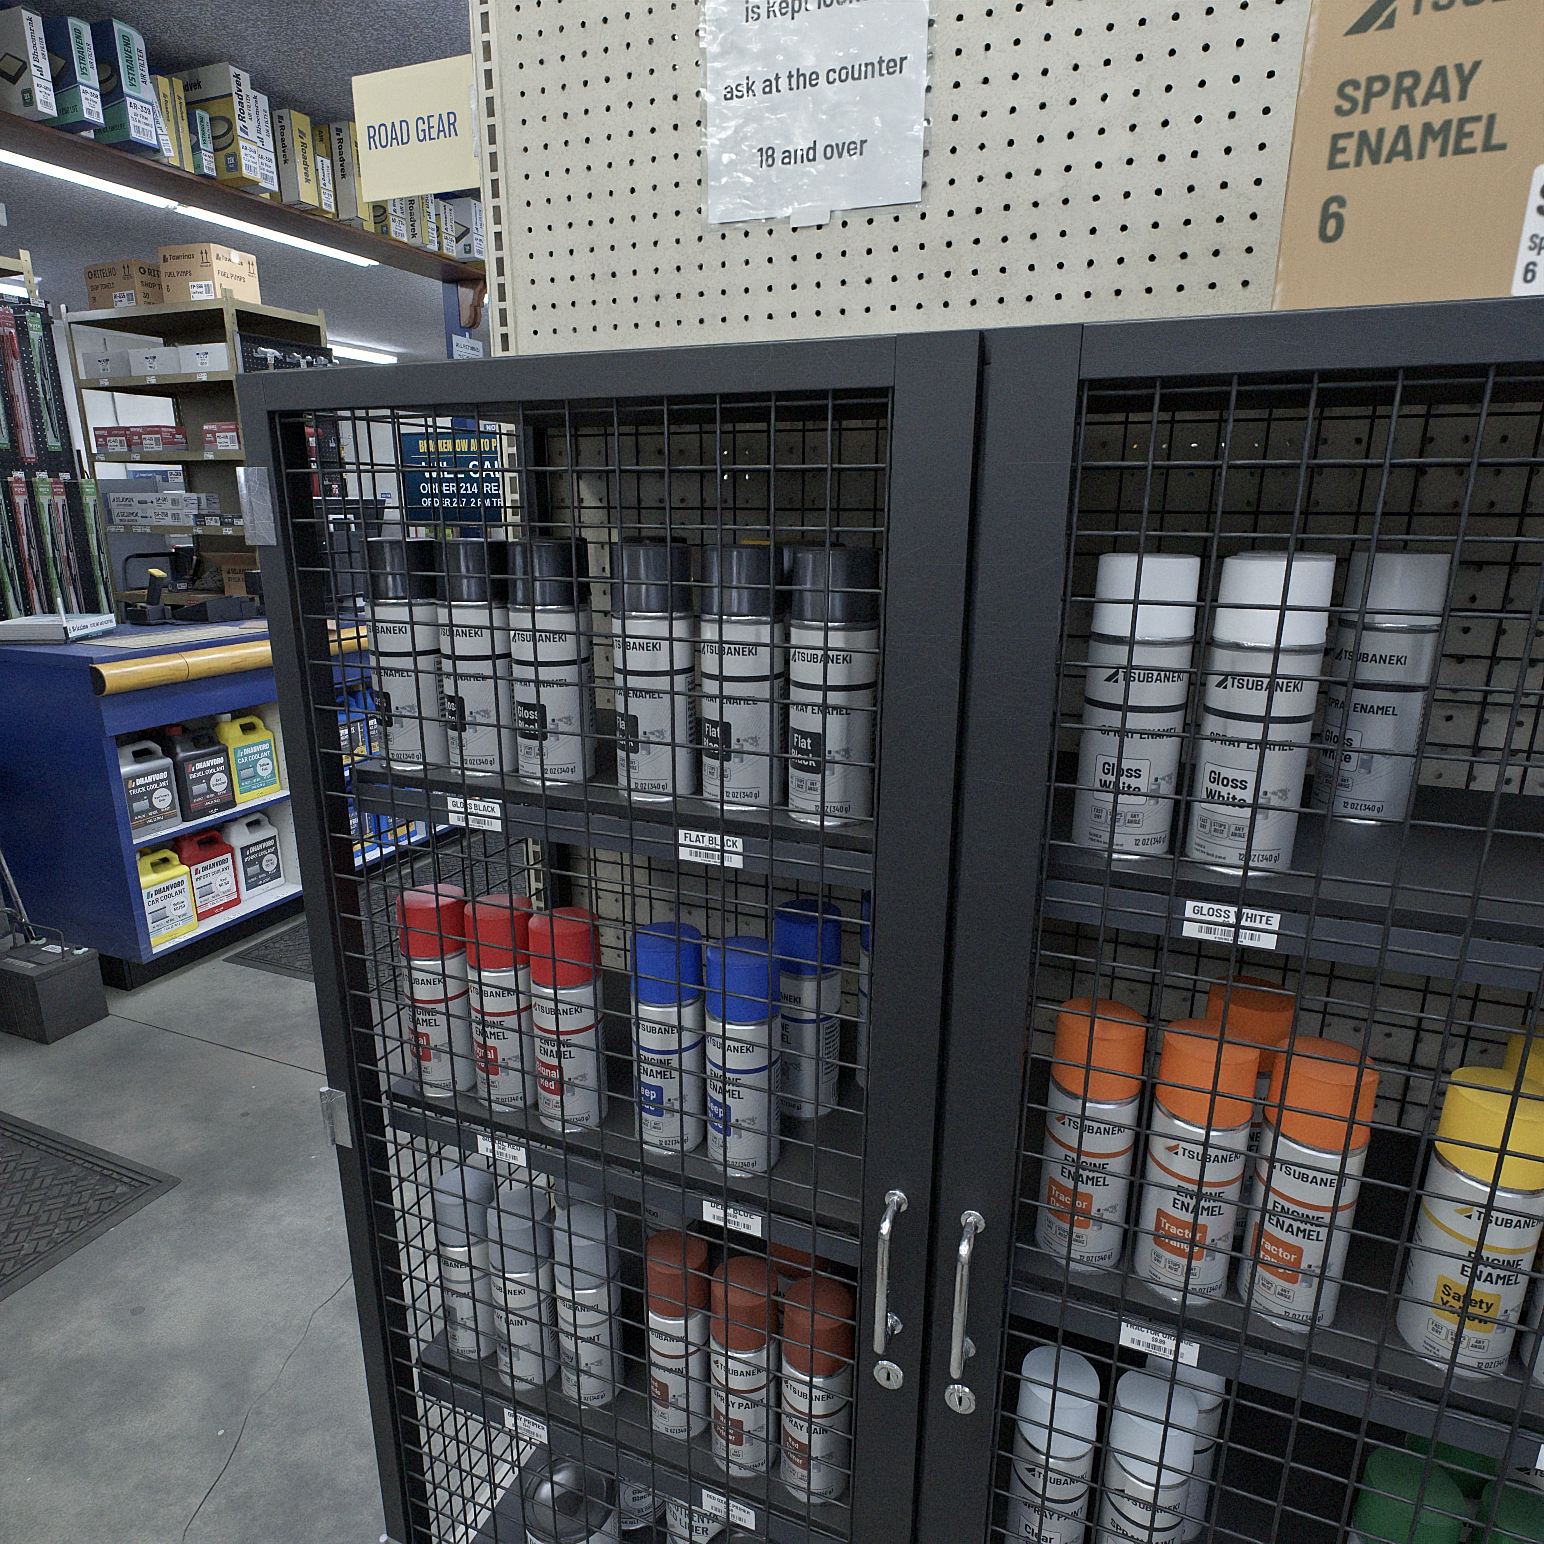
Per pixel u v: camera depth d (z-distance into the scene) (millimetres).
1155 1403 790
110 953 2932
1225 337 515
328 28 2971
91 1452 1522
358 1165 951
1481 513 794
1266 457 838
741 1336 893
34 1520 1421
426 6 2836
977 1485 762
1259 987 598
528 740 824
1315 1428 991
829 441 612
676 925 746
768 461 1004
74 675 2681
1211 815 641
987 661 603
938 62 877
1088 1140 719
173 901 2994
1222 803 580
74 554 4279
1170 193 835
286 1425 1569
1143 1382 808
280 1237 1969
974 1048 671
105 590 4357
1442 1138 580
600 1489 1141
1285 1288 690
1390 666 710
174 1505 1443
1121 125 836
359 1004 935
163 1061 2583
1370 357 494
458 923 936
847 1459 922
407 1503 1073
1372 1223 803
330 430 5455
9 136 2817
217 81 3160
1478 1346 651
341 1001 906
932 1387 755
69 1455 1517
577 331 1070
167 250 5004
